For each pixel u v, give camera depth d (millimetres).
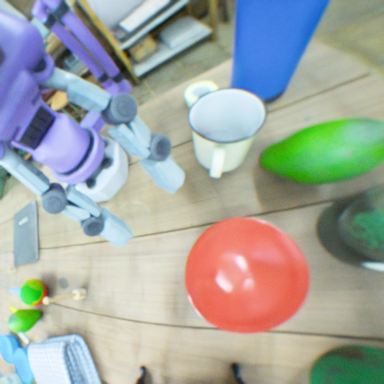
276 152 67
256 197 102
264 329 56
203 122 138
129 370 187
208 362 108
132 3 519
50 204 73
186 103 175
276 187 82
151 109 234
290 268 53
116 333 229
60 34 138
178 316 161
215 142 103
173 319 165
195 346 129
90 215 79
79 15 685
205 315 104
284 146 58
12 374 422
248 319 74
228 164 120
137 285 224
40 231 470
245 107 79
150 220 227
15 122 54
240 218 91
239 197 120
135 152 62
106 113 55
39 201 504
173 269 184
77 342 268
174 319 164
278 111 69
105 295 266
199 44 522
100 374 224
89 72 1063
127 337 212
